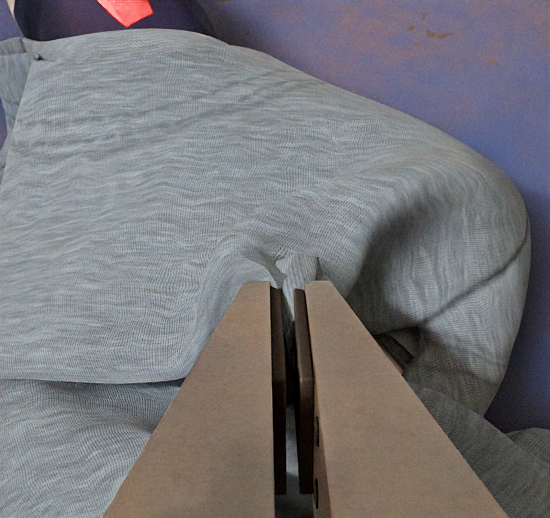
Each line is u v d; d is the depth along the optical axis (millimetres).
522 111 242
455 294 182
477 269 181
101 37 201
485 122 241
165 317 171
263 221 161
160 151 188
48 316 171
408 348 187
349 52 251
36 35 215
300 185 184
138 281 174
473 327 181
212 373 124
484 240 180
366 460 104
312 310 143
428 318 182
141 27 202
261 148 186
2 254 189
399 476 101
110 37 201
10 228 192
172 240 177
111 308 171
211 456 105
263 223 161
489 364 181
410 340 188
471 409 178
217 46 203
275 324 141
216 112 191
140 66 197
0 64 220
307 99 193
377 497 97
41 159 196
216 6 258
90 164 192
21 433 162
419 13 257
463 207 176
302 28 255
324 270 163
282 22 256
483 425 159
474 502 96
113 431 158
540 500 146
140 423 166
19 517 156
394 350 188
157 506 96
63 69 198
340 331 136
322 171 185
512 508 145
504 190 182
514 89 246
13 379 169
